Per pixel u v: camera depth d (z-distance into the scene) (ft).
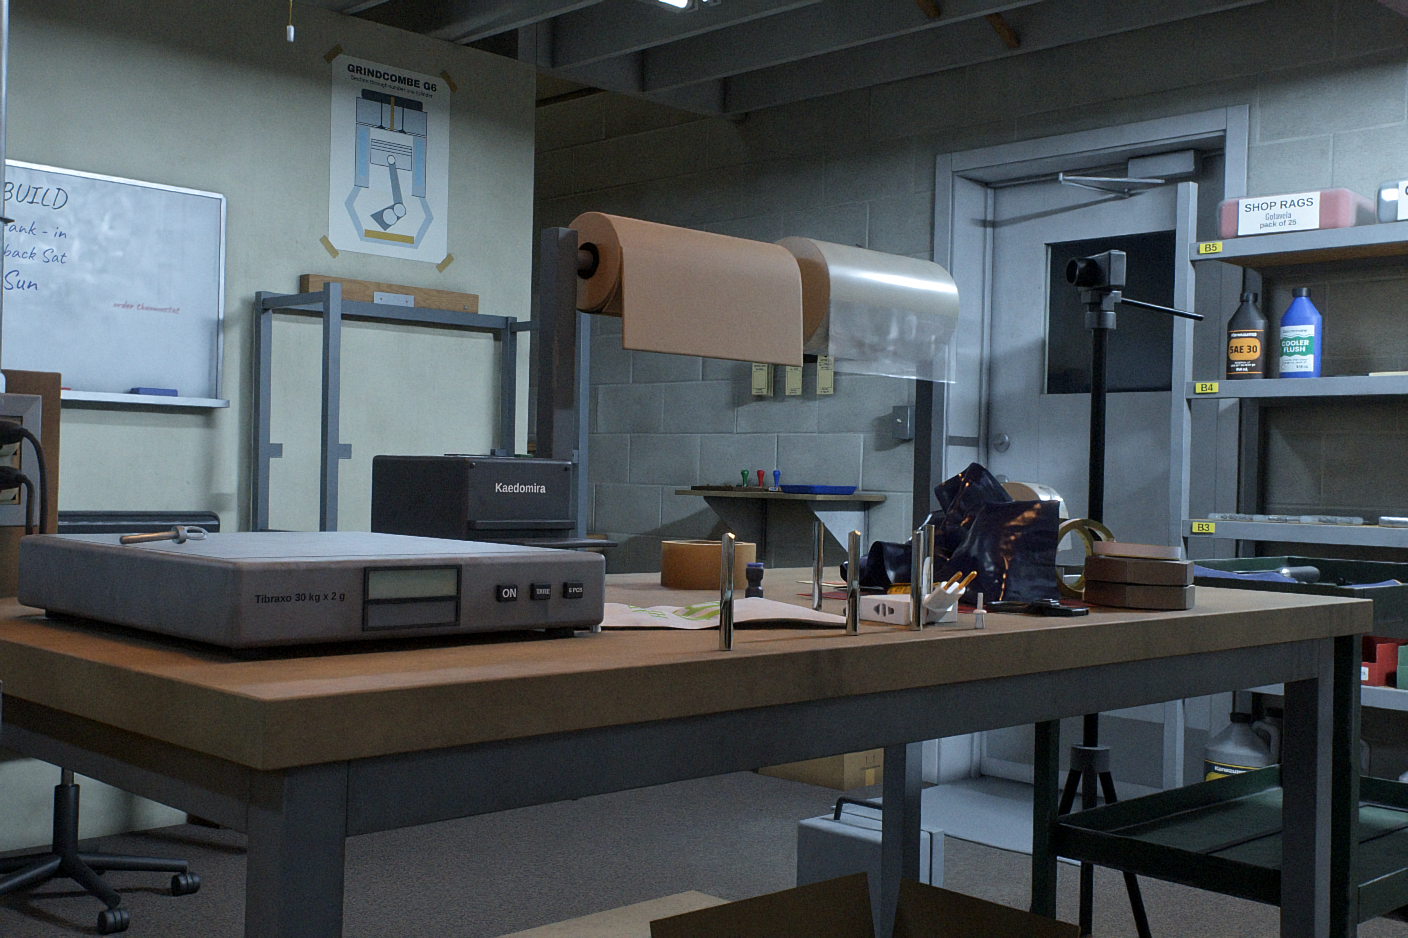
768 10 14.715
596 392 21.100
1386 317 13.569
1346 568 8.430
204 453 14.253
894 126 17.497
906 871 7.123
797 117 18.556
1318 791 5.760
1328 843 5.823
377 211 15.491
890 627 4.202
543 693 3.068
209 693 2.784
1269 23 14.386
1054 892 6.945
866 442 17.697
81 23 13.425
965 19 14.848
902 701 4.028
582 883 12.410
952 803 15.786
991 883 12.747
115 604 3.484
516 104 16.687
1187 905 12.266
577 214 21.465
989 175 16.841
